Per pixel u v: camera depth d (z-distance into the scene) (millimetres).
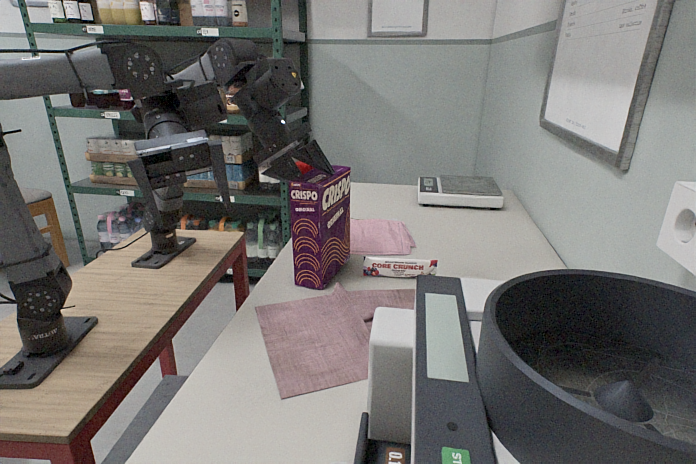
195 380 613
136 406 1607
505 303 358
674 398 324
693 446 213
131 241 1229
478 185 1376
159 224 629
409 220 1234
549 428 252
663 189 628
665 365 358
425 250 1039
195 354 1884
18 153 2883
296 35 2160
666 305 364
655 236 639
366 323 745
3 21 2584
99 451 1429
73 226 3025
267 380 614
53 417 634
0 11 2566
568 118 1010
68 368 731
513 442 279
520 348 374
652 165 660
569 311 393
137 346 785
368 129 2485
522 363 266
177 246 1155
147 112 681
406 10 2237
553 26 1206
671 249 534
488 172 2044
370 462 463
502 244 1079
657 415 308
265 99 727
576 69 984
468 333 385
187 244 1188
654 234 642
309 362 647
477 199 1313
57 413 640
